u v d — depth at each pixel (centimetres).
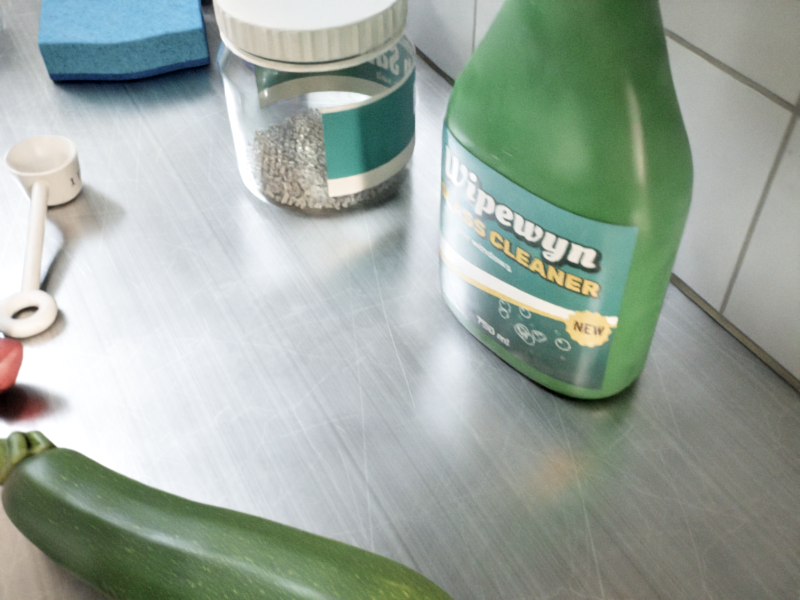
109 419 36.9
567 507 33.5
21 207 47.1
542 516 33.3
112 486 30.3
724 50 34.6
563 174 30.0
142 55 55.1
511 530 32.9
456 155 34.1
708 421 36.3
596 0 27.0
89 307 41.7
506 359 38.1
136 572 28.2
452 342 39.7
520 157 31.0
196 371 38.7
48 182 45.7
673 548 32.3
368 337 40.0
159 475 34.9
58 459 31.3
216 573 27.2
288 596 26.0
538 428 36.2
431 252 44.1
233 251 44.4
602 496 33.8
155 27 55.4
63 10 56.9
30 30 60.7
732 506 33.5
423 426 36.3
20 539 33.1
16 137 51.7
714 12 34.4
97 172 49.3
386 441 35.8
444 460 35.1
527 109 30.2
